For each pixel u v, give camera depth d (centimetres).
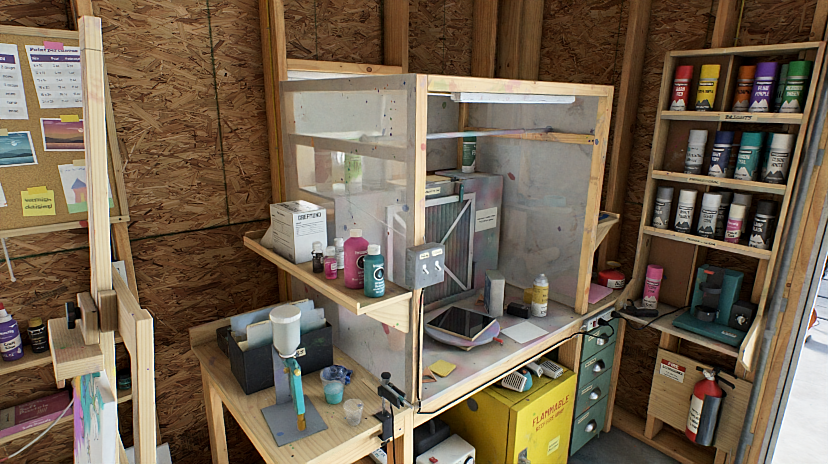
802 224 180.0
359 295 126.6
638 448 241.4
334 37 203.8
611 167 234.5
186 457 200.7
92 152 75.7
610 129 245.9
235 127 184.5
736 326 193.1
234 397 142.2
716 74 187.8
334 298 126.7
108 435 70.8
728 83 190.7
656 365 231.5
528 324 190.8
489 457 196.4
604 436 249.8
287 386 138.8
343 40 206.9
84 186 143.7
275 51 175.7
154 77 162.9
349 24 207.1
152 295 177.8
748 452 207.8
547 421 197.7
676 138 208.7
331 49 204.0
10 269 148.4
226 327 170.9
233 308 200.1
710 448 233.6
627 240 248.7
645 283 219.1
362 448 132.4
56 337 81.4
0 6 134.3
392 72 210.6
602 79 244.7
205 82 173.9
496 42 270.1
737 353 180.5
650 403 237.2
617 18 233.8
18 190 133.8
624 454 237.2
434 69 244.3
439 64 245.8
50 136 135.8
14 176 132.6
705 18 205.1
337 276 140.1
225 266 193.9
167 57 164.2
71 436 170.0
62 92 135.5
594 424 231.2
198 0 166.7
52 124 135.5
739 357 180.4
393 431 131.9
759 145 180.9
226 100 180.1
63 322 87.2
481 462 200.9
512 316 198.2
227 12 173.7
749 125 199.2
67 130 138.1
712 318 192.3
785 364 191.8
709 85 189.0
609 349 228.5
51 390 162.9
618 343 238.1
